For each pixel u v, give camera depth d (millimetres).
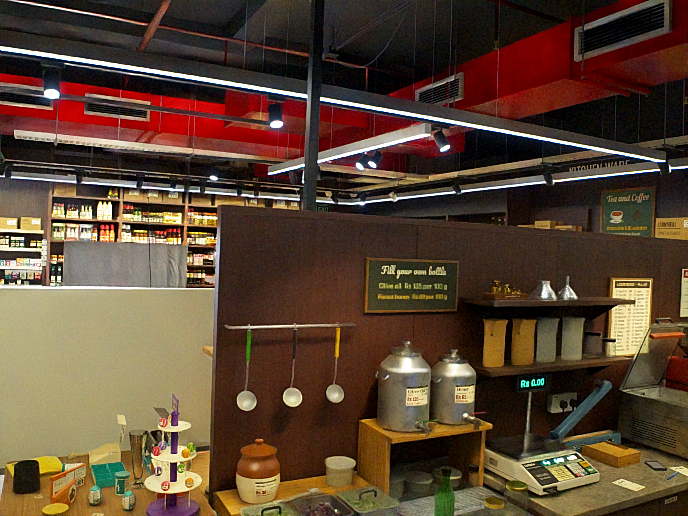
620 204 6177
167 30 4737
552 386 2830
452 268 2502
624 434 2860
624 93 3705
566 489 2237
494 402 2657
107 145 5450
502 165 5946
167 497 2024
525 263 2723
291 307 2179
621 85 3498
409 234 2415
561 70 3548
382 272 2339
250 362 2109
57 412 2422
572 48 3471
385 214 9714
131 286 6573
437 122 3912
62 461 2305
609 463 2512
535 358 2734
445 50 5330
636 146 4117
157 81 6698
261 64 5271
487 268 2615
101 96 5598
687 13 2816
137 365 2584
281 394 2168
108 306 2517
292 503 1900
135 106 3766
